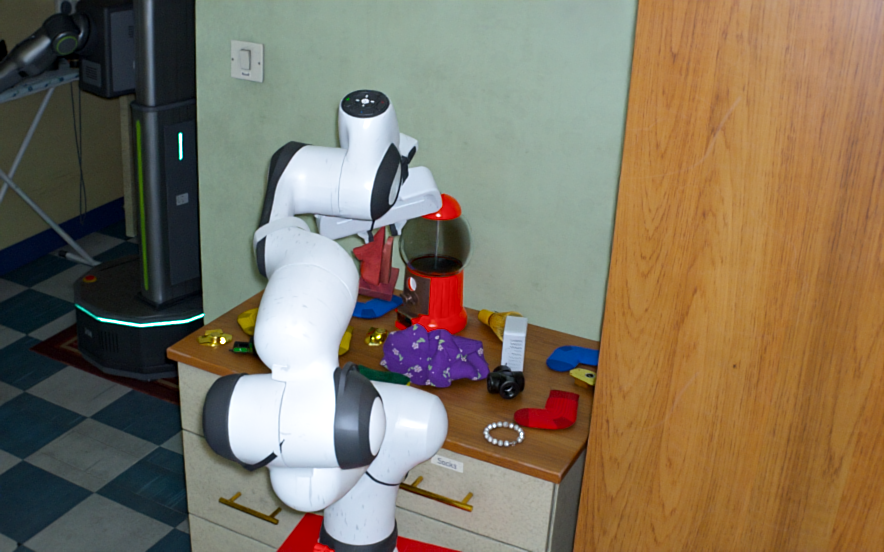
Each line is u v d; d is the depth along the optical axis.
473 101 2.143
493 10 2.059
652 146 1.361
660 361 1.456
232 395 1.252
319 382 1.242
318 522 1.900
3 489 2.998
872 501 1.378
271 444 1.232
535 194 2.150
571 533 1.948
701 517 1.506
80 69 3.378
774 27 1.240
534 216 2.167
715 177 1.336
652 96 1.339
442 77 2.156
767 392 1.398
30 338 3.856
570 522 1.921
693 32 1.287
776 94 1.266
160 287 3.535
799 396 1.379
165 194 3.432
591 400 1.956
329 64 2.265
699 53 1.293
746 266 1.356
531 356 2.101
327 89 2.288
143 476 3.121
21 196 4.000
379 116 1.503
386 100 1.523
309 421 1.224
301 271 1.286
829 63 1.224
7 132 4.214
